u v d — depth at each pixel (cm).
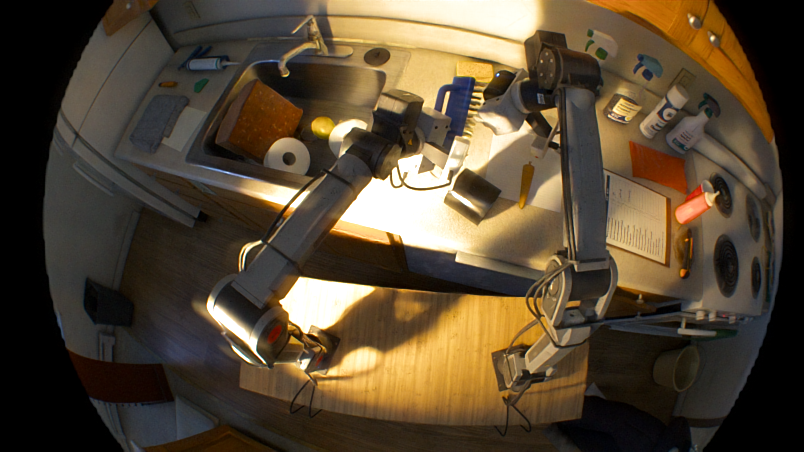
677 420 59.6
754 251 65.7
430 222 73.0
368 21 85.7
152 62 92.9
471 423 60.6
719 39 23.3
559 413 60.0
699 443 96.4
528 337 66.9
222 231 169.6
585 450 98.5
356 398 63.1
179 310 152.9
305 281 72.4
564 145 32.0
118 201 149.9
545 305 37.6
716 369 96.7
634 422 71.3
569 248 32.6
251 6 84.6
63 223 88.9
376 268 161.4
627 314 101.2
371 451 129.1
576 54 32.1
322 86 102.1
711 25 22.2
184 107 89.0
